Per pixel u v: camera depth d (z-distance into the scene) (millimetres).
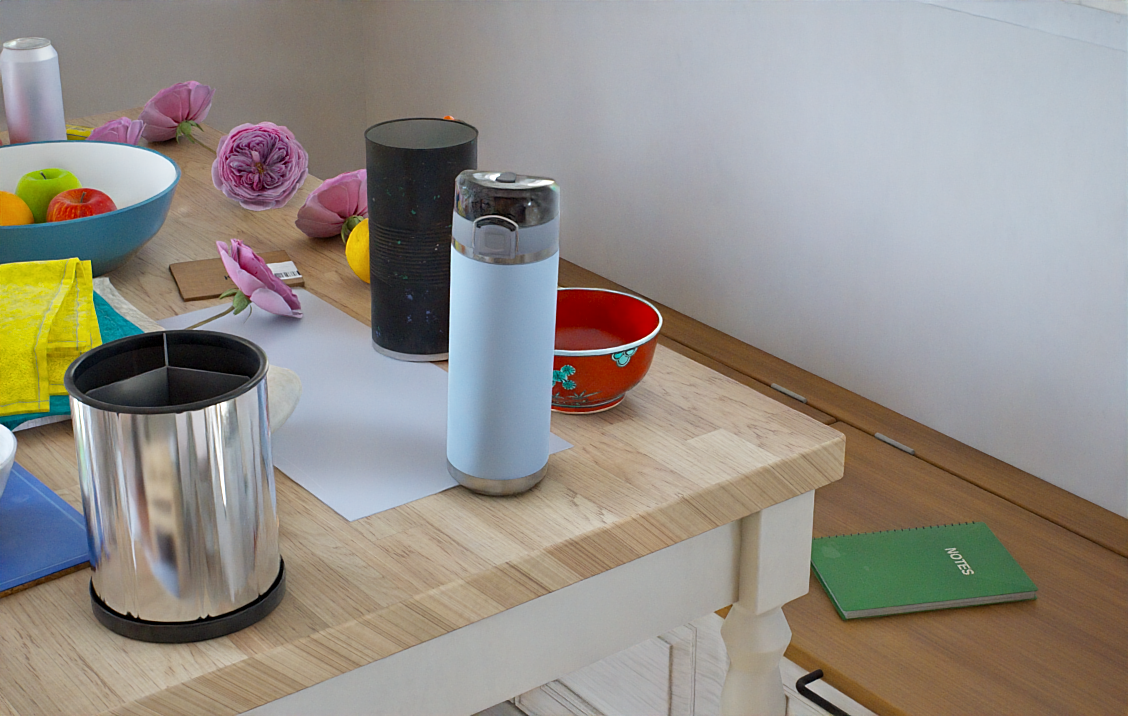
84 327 1567
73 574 1299
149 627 1210
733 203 2425
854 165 2227
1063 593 1868
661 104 2494
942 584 1859
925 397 2229
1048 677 1725
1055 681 1719
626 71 2537
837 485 2086
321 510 1391
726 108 2389
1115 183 1923
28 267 1659
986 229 2083
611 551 1384
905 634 1794
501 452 1388
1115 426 2004
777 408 1567
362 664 1263
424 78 2960
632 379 1534
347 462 1464
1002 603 1849
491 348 1348
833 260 2299
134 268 1868
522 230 1309
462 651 1375
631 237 2623
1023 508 2045
